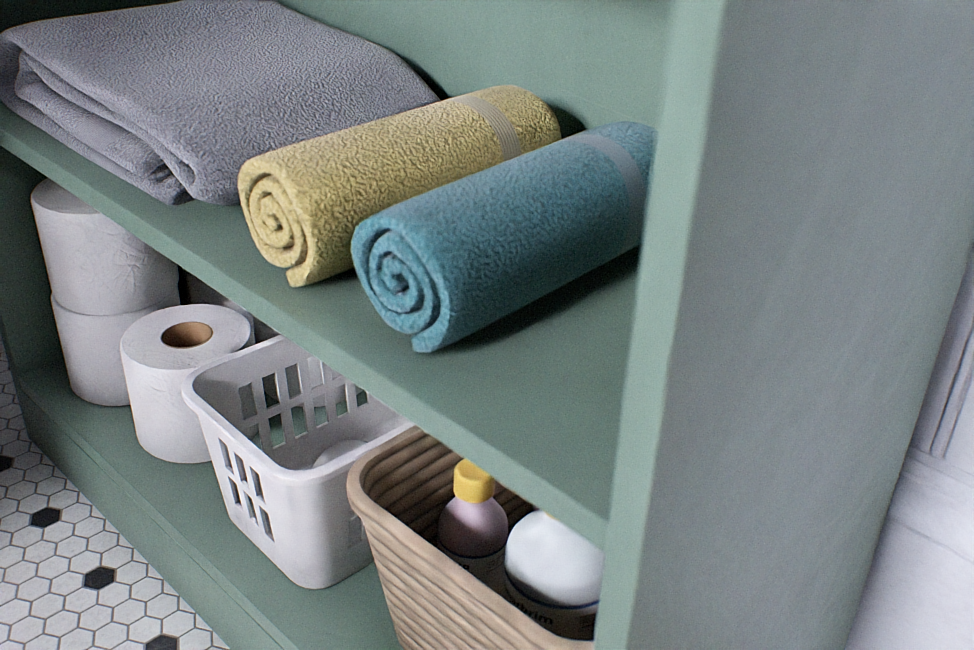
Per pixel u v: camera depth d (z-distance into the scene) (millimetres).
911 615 691
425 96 777
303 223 560
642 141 614
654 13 643
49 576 883
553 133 676
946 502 643
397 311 539
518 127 656
